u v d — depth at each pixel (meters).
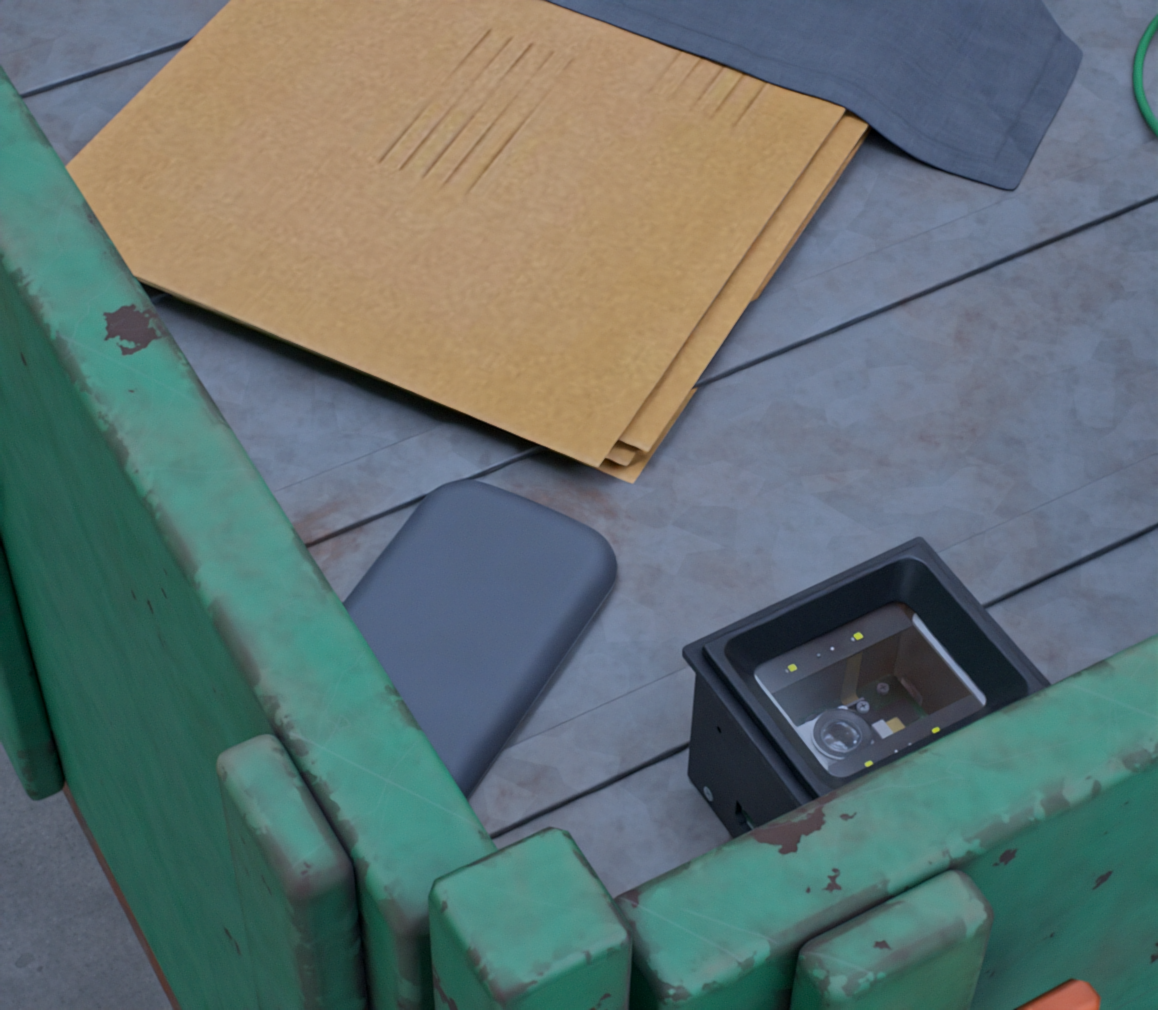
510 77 0.861
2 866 1.316
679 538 0.749
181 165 0.830
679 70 0.867
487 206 0.819
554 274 0.800
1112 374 0.798
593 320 0.788
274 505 0.401
